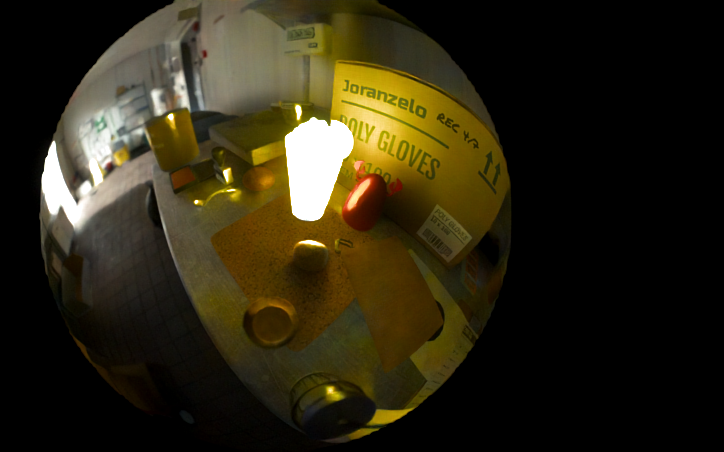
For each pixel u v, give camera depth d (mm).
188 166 451
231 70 948
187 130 427
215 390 570
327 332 177
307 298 208
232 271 239
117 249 1247
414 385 80
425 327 146
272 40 555
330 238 274
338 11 227
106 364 371
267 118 517
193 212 335
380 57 308
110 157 2740
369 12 147
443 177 171
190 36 1175
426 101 136
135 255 1215
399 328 159
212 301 210
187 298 994
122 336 679
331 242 269
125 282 1015
